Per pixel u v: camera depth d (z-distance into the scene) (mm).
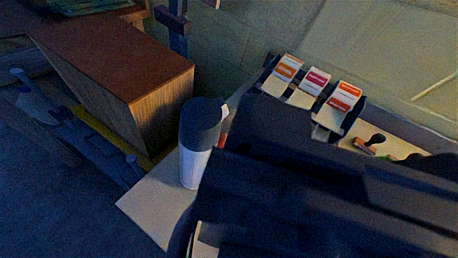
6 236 979
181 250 65
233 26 761
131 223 1082
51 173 1170
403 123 613
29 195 1088
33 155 1216
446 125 583
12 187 1099
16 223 1011
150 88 499
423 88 554
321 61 652
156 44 630
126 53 569
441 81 527
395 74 566
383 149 602
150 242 1046
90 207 1096
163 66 567
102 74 496
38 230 1006
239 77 912
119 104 497
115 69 517
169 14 659
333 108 524
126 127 616
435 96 553
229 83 979
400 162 61
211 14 786
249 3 671
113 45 579
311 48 644
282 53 712
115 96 466
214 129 224
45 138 939
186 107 231
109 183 1188
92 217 1070
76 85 624
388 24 510
